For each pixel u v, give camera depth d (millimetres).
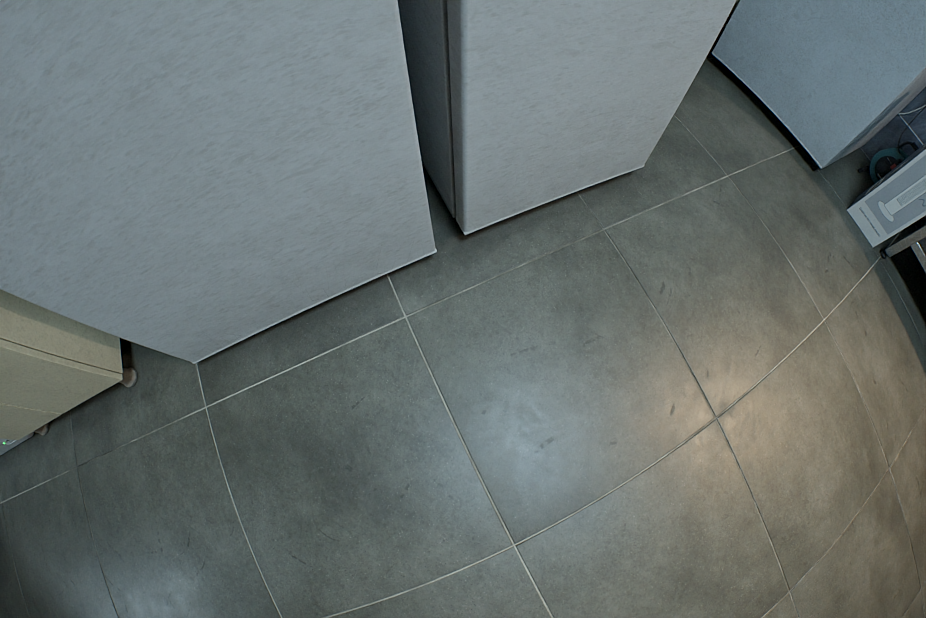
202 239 481
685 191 1031
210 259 527
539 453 780
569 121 655
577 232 973
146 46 225
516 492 750
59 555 613
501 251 952
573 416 807
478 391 830
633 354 856
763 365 836
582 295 910
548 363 851
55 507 667
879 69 644
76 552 627
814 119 976
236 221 490
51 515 656
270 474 757
